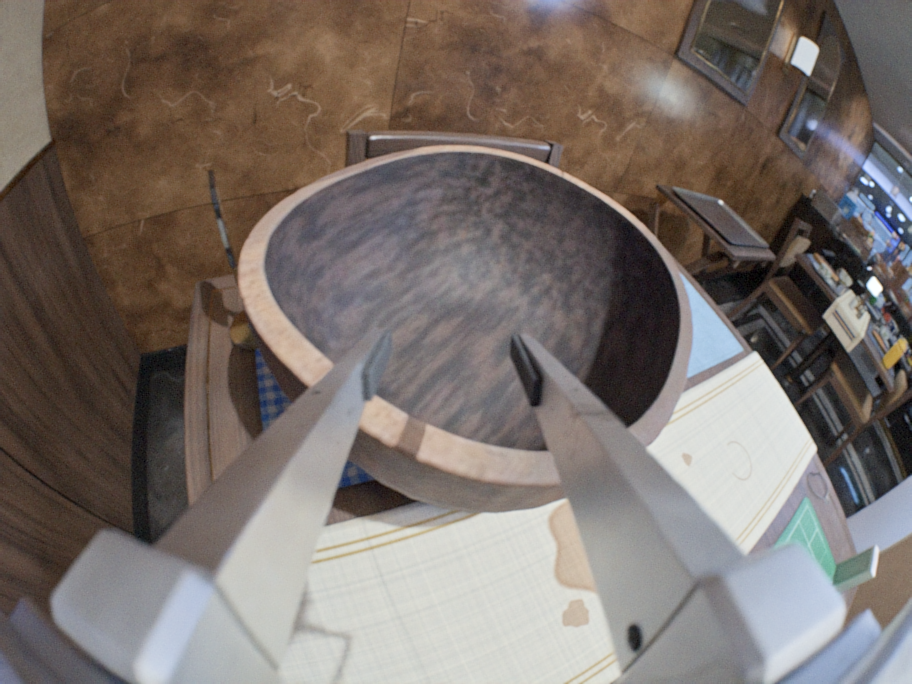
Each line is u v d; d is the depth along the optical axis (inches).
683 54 31.30
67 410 19.46
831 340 54.58
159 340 39.08
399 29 24.23
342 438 2.43
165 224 28.94
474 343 16.09
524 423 13.60
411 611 9.65
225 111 23.90
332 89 26.87
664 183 52.25
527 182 16.07
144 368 39.14
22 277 13.62
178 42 16.45
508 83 32.09
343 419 2.46
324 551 10.30
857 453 61.12
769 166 57.52
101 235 25.14
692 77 35.59
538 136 38.76
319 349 12.22
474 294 17.79
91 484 20.56
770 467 15.78
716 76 34.92
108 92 15.68
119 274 29.56
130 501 27.07
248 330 14.57
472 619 9.78
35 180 13.36
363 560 10.42
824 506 14.41
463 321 16.79
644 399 9.39
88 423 22.76
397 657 8.54
